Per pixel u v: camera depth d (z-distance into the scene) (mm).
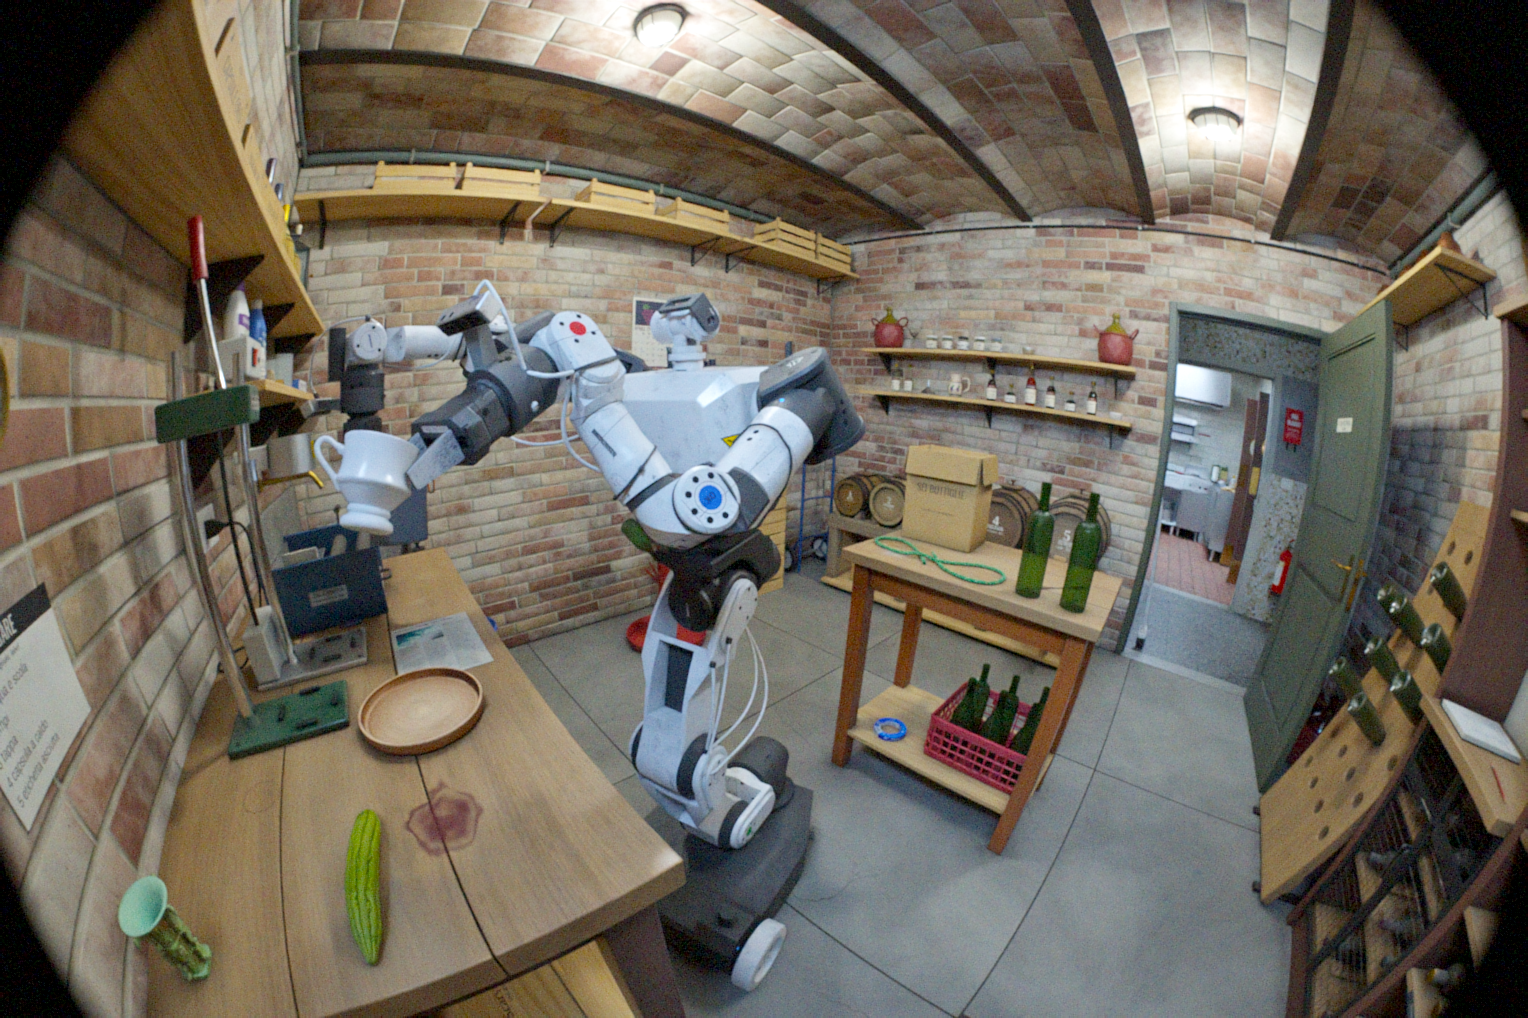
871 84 1294
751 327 3079
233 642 618
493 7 692
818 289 3394
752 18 949
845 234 3281
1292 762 1268
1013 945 959
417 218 1510
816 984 919
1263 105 551
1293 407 2313
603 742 1827
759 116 1621
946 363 3009
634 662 2434
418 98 1048
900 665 1935
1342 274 997
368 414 651
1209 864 1011
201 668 462
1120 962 804
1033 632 1150
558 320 491
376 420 676
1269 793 1124
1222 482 4713
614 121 1631
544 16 810
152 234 209
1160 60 654
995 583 1241
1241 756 1465
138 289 225
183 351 430
